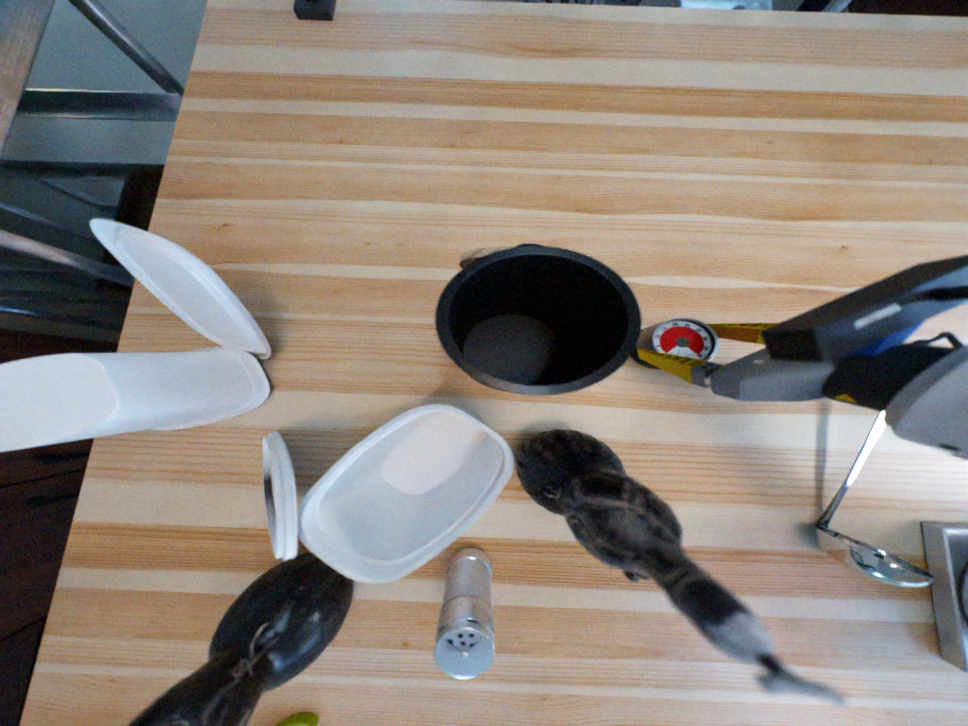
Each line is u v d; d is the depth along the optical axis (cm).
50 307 66.4
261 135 36.2
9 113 27.2
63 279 66.2
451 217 34.6
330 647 27.8
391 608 28.4
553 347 31.3
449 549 29.2
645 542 12.4
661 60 38.0
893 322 13.1
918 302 13.0
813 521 29.6
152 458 30.4
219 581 28.7
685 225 34.5
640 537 12.6
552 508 21.6
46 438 19.0
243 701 16.1
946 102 37.1
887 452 30.6
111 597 28.5
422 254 33.9
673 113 36.8
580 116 36.7
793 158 35.9
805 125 36.6
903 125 36.6
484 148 36.0
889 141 36.3
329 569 24.8
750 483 30.2
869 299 13.4
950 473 30.3
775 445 30.7
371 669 27.6
